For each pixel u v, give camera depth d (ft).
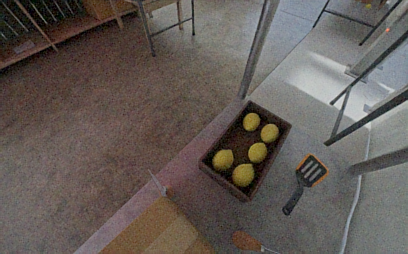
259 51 1.392
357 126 1.499
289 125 1.565
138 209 1.305
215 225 1.238
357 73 3.383
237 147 1.609
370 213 1.618
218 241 1.172
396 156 1.067
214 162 1.387
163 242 0.800
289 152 1.595
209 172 1.339
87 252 1.113
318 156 1.561
